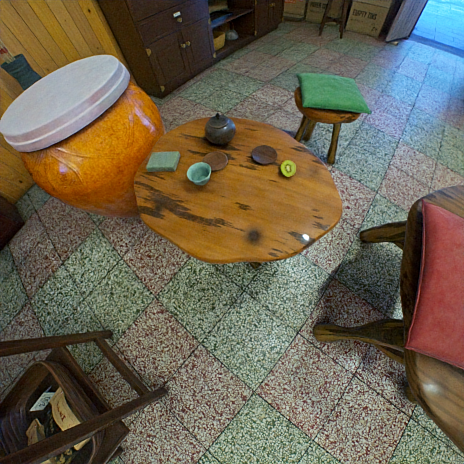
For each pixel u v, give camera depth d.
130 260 0.921
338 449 0.538
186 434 0.599
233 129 0.543
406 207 0.922
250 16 1.699
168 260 0.908
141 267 0.902
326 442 0.552
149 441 0.591
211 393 0.660
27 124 0.411
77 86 0.466
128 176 0.621
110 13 0.987
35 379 0.467
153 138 0.645
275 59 1.714
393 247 0.840
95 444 0.362
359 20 1.916
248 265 0.870
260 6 1.657
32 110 0.445
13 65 0.715
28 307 0.846
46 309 0.837
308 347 0.705
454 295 0.278
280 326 0.751
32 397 0.460
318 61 1.663
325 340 0.659
